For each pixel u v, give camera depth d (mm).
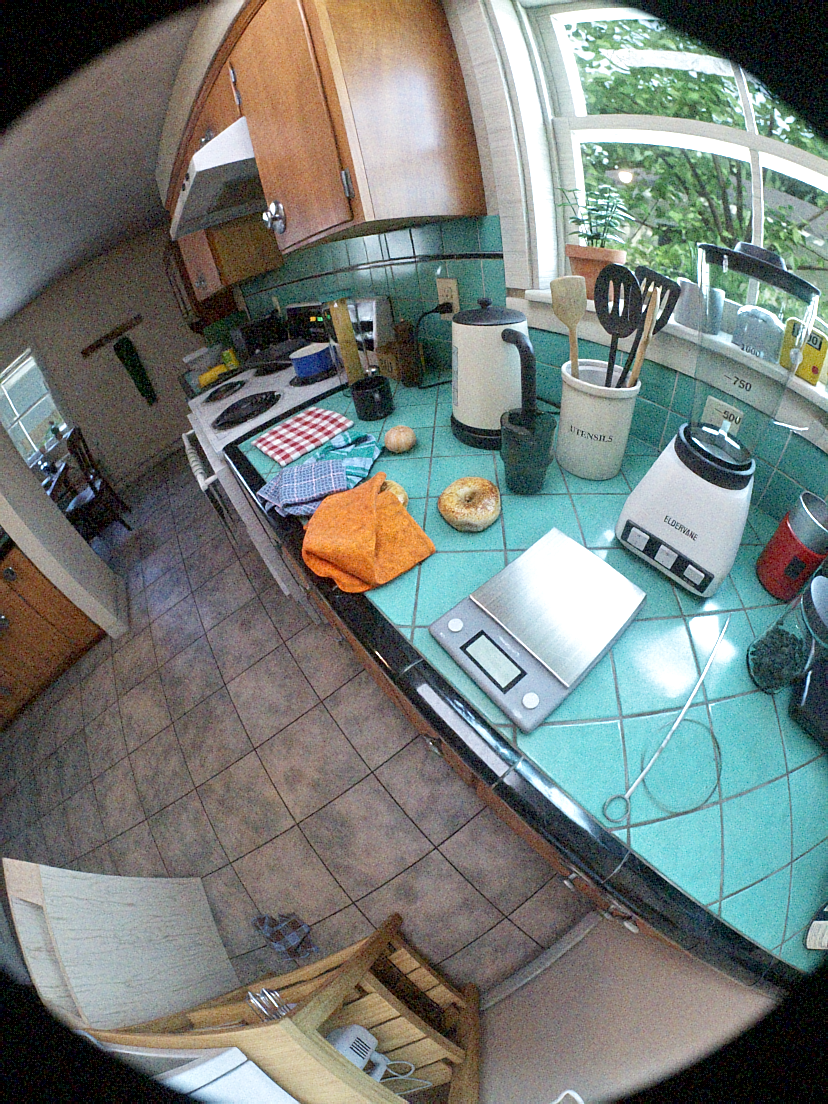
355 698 1260
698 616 328
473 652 343
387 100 237
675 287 308
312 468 555
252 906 721
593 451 472
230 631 1550
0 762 966
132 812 938
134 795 996
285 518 554
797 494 324
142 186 895
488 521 462
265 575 1759
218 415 1015
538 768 271
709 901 123
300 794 1025
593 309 461
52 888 233
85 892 320
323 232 472
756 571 340
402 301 843
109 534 2422
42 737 1155
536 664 322
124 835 854
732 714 242
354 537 437
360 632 396
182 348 2698
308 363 972
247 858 854
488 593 381
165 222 1753
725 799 189
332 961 495
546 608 356
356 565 420
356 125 259
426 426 690
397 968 476
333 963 490
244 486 664
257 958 565
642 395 507
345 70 165
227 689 1344
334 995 238
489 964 539
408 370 807
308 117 253
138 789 1018
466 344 490
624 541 397
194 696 1330
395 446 611
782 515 365
